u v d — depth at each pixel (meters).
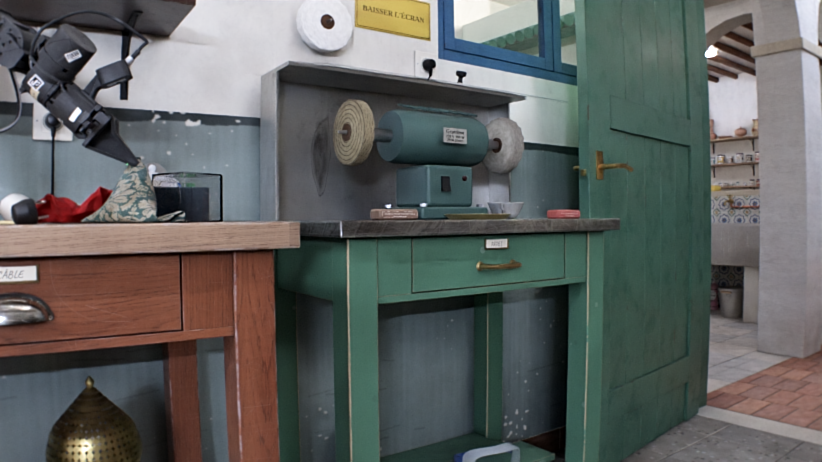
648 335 2.104
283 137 1.476
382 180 1.642
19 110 0.946
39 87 0.791
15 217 0.732
